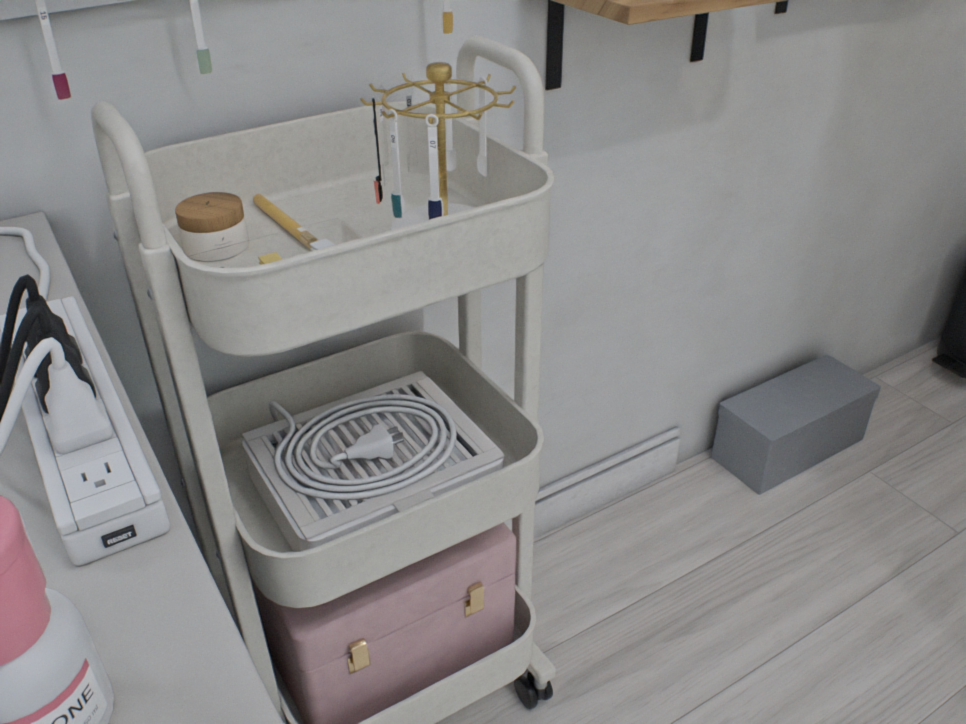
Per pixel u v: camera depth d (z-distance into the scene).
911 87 1.457
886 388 1.827
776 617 1.336
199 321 0.657
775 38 1.222
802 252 1.517
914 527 1.491
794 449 1.548
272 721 0.370
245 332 0.642
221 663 0.395
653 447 1.554
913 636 1.301
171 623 0.413
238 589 0.850
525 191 0.801
